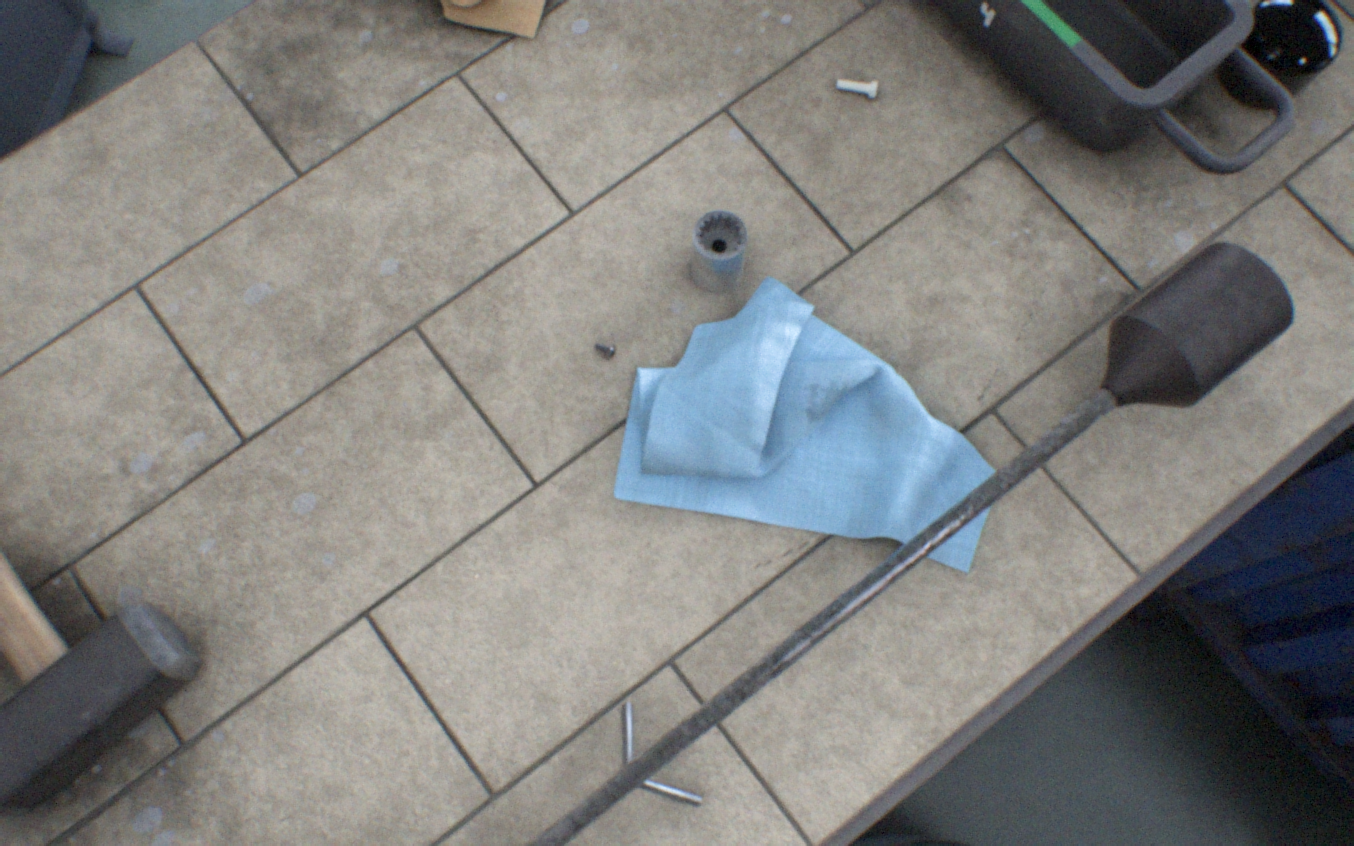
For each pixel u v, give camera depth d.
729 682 0.612
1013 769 1.136
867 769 0.600
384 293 0.671
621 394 0.654
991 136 0.693
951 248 0.675
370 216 0.684
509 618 0.621
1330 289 0.666
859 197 0.684
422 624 0.621
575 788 0.599
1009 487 0.591
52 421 0.654
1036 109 0.698
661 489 0.638
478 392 0.656
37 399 0.657
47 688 0.571
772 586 0.625
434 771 0.602
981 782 1.133
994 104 0.699
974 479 0.632
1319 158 0.687
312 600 0.625
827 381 0.628
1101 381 0.653
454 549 0.635
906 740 0.603
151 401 0.656
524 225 0.681
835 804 0.595
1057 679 1.158
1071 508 0.634
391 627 0.621
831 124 0.697
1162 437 0.644
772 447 0.634
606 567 0.628
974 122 0.696
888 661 0.614
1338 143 0.689
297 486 0.642
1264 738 1.140
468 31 0.717
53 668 0.575
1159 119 0.637
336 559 0.631
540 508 0.637
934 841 0.890
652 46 0.713
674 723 0.607
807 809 0.595
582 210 0.687
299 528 0.636
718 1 0.720
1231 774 1.132
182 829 0.596
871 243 0.677
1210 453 0.642
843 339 0.659
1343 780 1.009
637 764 0.565
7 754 0.563
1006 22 0.665
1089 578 0.624
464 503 0.638
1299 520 0.816
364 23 0.719
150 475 0.645
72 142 0.700
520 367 0.659
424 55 0.713
